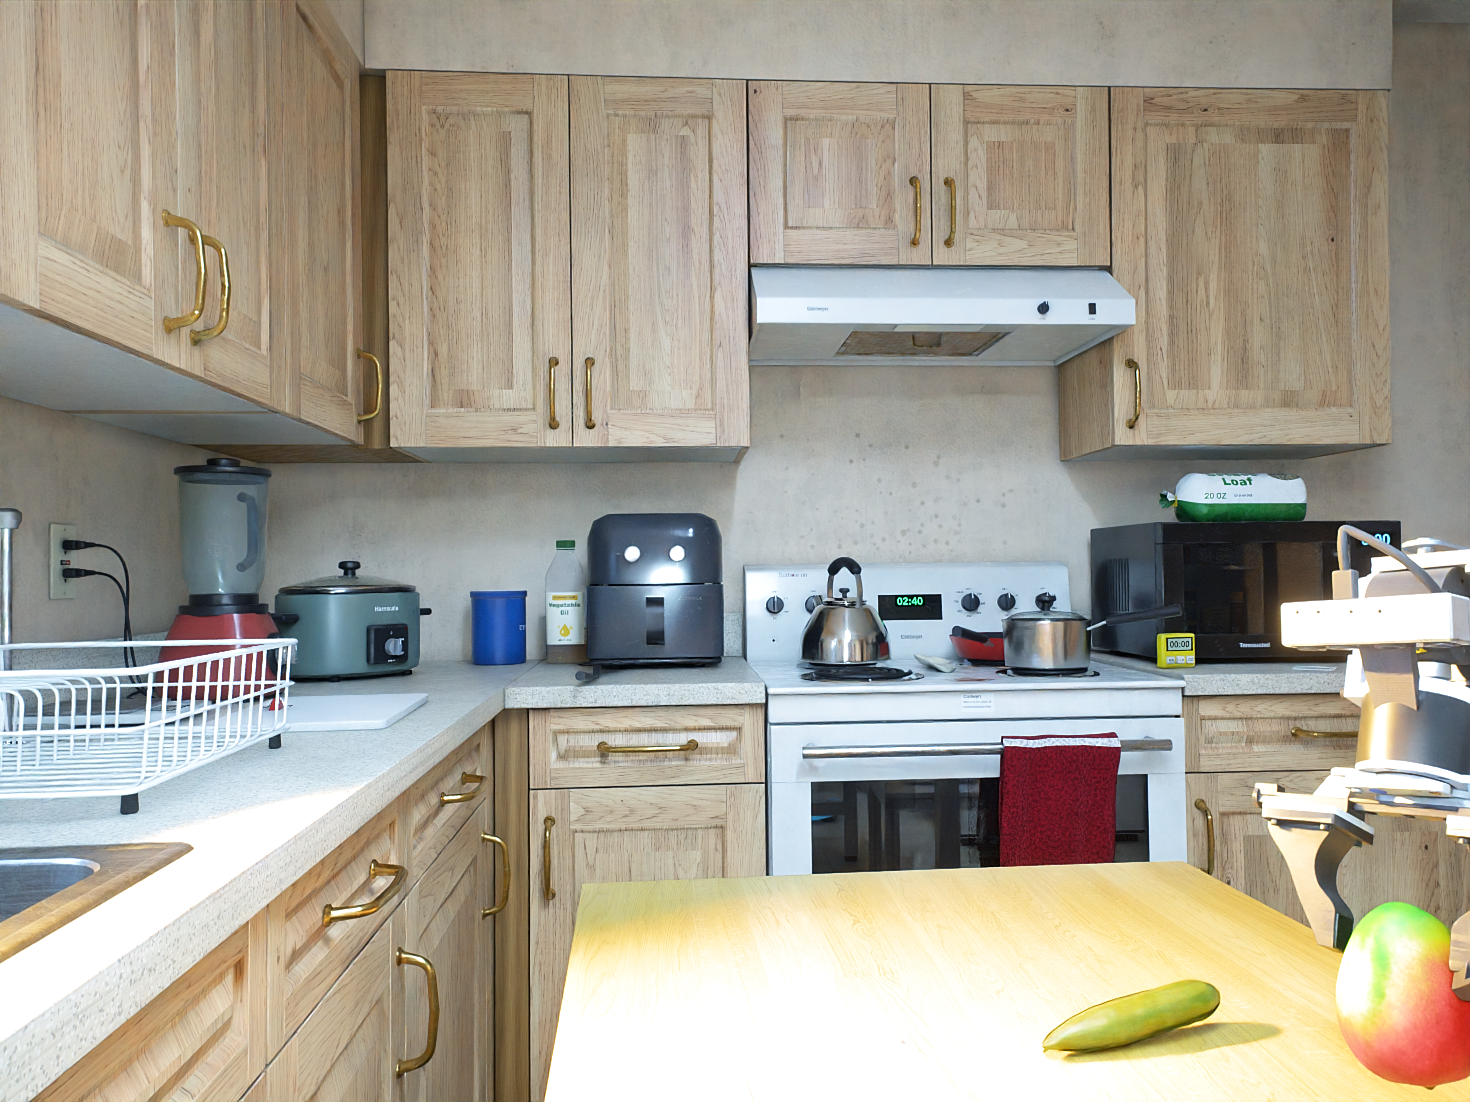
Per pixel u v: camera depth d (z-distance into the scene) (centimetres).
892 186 236.0
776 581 258.5
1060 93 238.4
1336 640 62.9
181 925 67.6
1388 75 244.3
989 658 236.8
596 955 114.3
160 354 134.0
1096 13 239.5
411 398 226.7
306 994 98.2
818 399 266.8
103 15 122.5
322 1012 102.7
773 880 140.9
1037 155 237.9
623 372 230.6
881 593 259.9
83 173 117.6
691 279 231.7
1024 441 270.5
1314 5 243.2
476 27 229.2
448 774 164.6
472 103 228.7
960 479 269.1
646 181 231.3
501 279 228.7
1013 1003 100.7
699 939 118.8
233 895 75.5
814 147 234.2
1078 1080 85.7
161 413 177.1
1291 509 242.3
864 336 241.8
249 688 178.5
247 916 77.9
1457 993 57.0
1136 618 210.7
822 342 245.1
